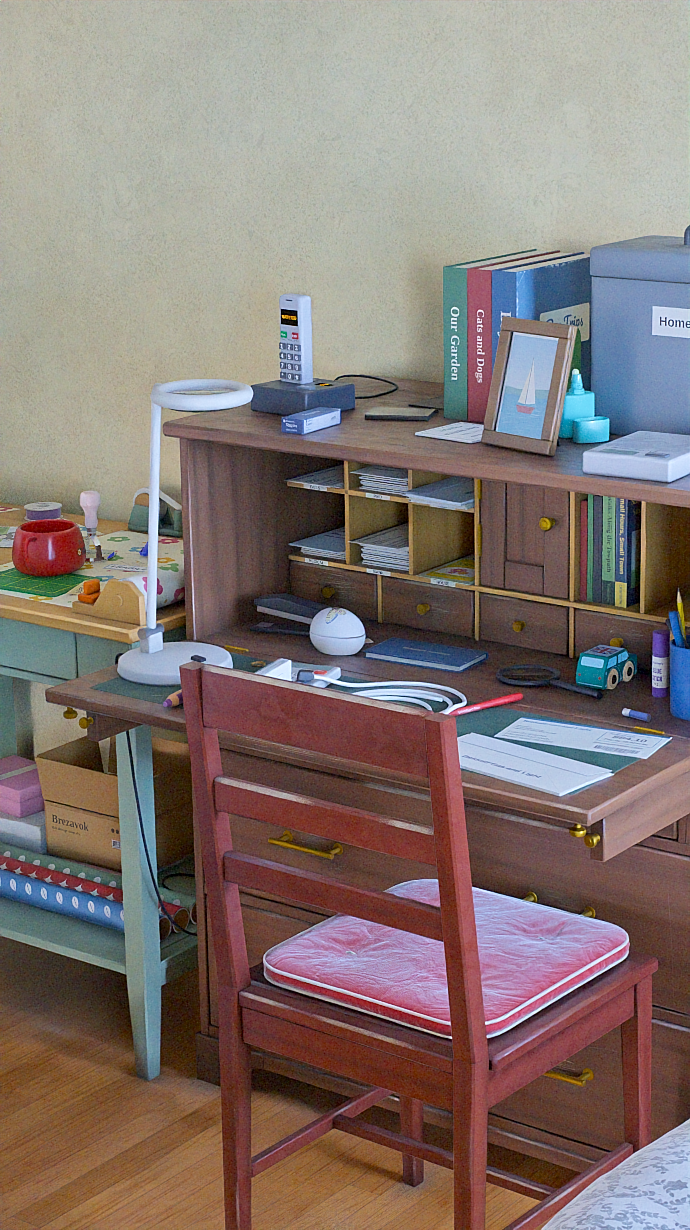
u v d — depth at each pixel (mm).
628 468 3203
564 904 3426
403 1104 3560
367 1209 3531
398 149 3931
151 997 3913
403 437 3503
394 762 2867
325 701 2915
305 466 3901
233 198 4159
